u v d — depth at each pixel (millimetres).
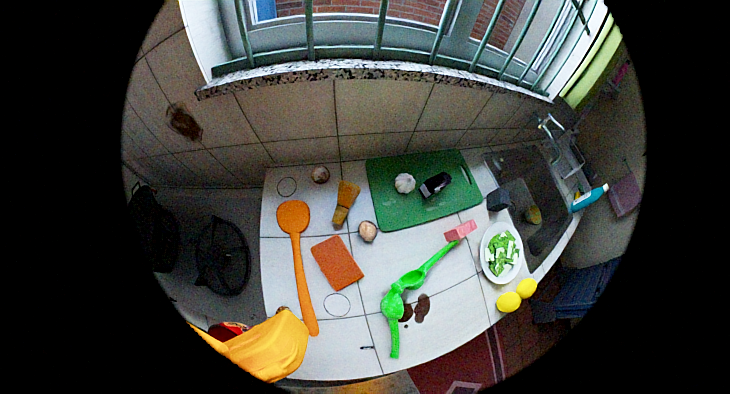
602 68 183
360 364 136
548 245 338
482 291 266
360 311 227
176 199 255
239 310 164
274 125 297
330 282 245
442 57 283
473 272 300
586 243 593
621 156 376
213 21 133
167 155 220
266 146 340
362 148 438
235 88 188
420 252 329
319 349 147
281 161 403
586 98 308
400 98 323
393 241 339
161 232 124
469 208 415
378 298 252
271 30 221
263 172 425
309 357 126
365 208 379
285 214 317
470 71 310
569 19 216
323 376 95
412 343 182
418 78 270
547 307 462
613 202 370
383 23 205
